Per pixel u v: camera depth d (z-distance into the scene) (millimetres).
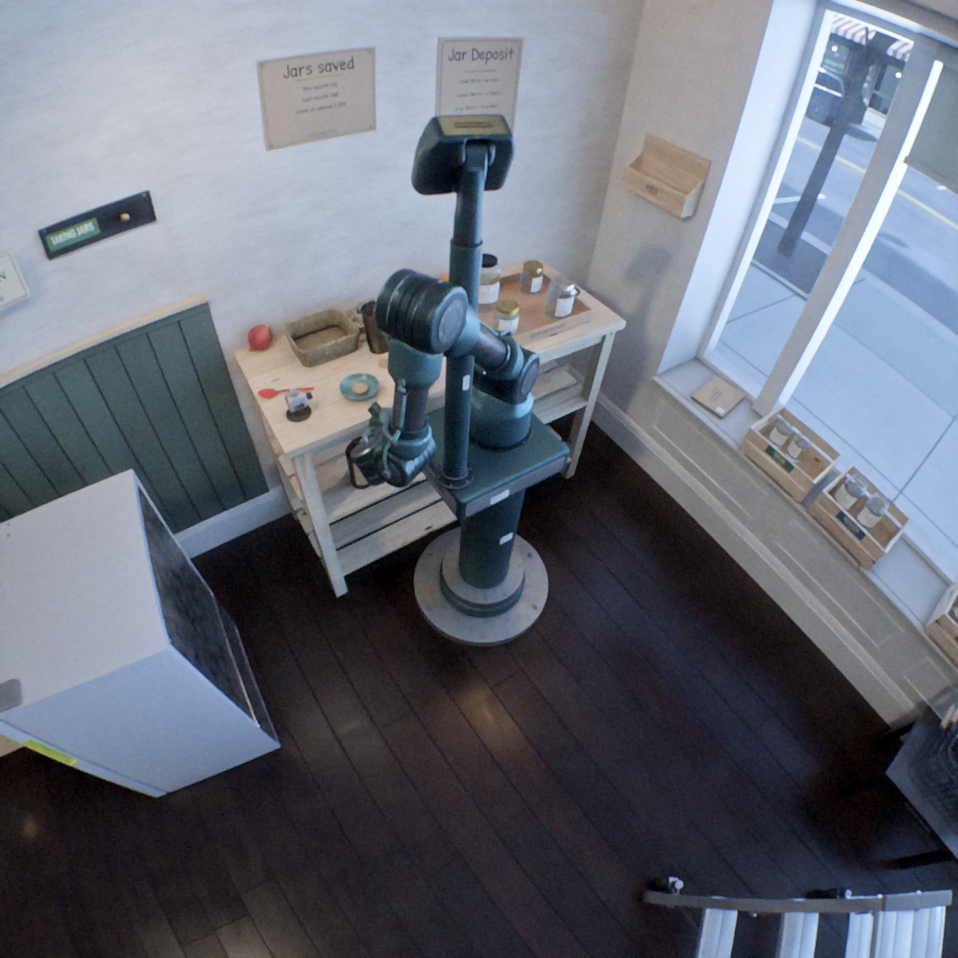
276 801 1408
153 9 750
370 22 1039
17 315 1001
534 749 1594
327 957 1126
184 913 1135
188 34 835
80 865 1147
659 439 2256
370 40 1075
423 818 1429
